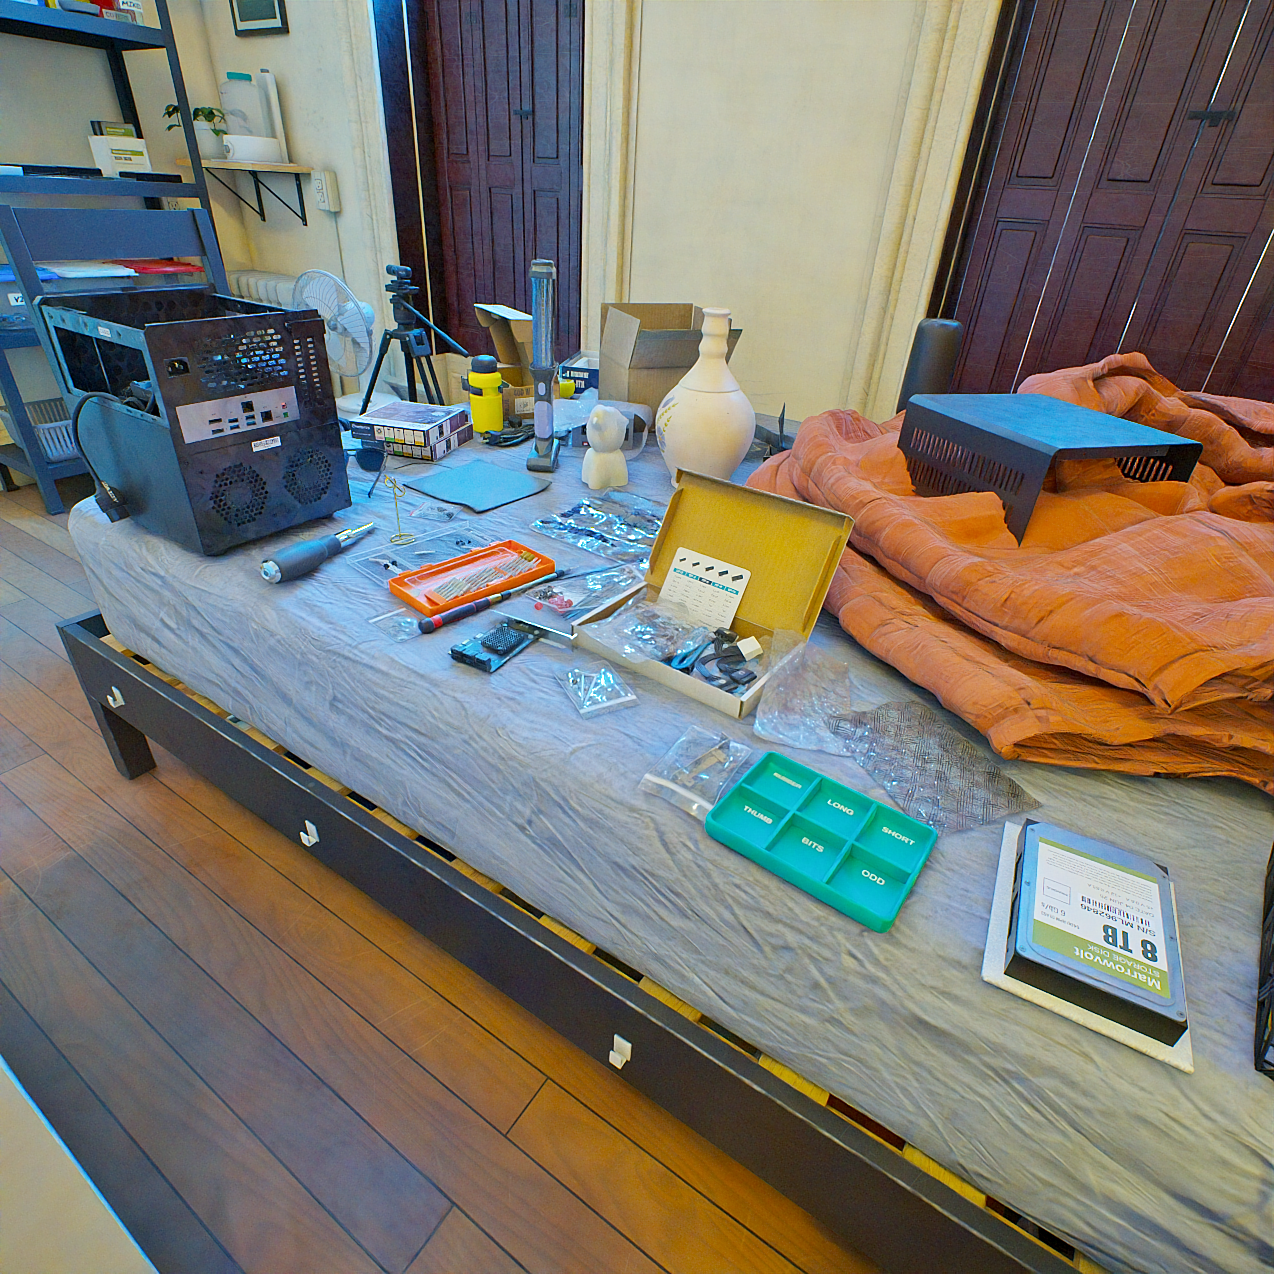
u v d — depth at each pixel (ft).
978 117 5.039
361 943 3.640
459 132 7.990
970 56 4.838
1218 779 2.299
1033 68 5.205
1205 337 5.298
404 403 4.797
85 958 3.492
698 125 5.984
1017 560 2.646
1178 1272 1.670
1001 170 5.542
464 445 4.801
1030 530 2.762
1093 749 2.301
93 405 3.115
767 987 2.066
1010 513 2.772
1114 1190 1.678
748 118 5.758
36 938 3.568
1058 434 2.744
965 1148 1.894
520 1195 2.767
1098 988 1.550
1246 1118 1.457
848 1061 2.008
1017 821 2.091
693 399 3.951
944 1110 1.882
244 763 3.299
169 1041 3.183
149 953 3.532
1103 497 2.763
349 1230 2.647
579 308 8.085
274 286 8.607
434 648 2.700
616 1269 2.593
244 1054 3.153
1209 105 4.826
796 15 5.304
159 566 3.242
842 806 2.090
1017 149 5.447
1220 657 2.000
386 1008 3.362
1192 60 4.772
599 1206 2.751
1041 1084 1.667
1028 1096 1.704
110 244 4.994
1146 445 2.697
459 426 4.737
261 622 2.907
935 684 2.427
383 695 2.586
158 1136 2.870
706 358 3.957
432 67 7.836
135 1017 3.264
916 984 1.750
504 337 5.718
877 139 5.345
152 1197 2.700
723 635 2.784
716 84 5.784
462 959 2.873
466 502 3.896
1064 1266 1.792
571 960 2.431
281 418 3.219
